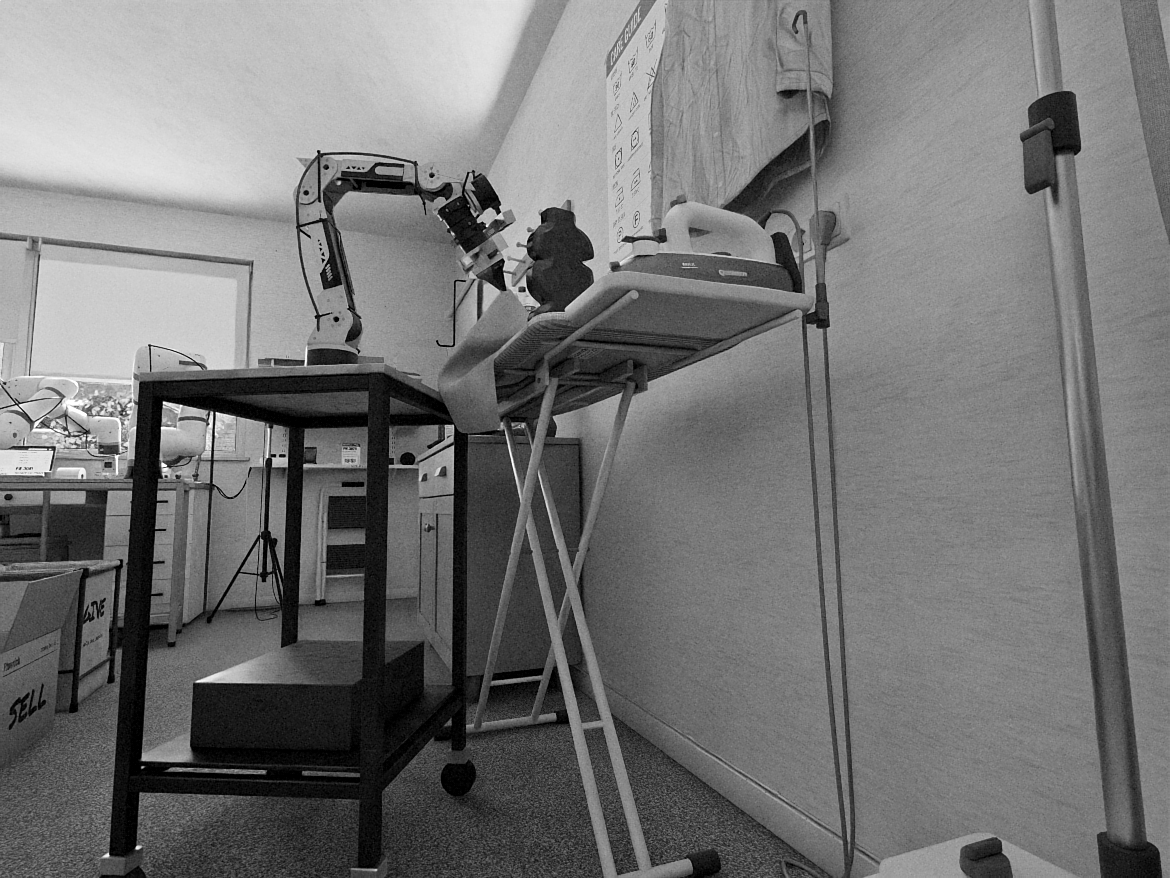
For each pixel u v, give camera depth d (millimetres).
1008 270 792
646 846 1032
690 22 1332
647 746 1589
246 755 987
